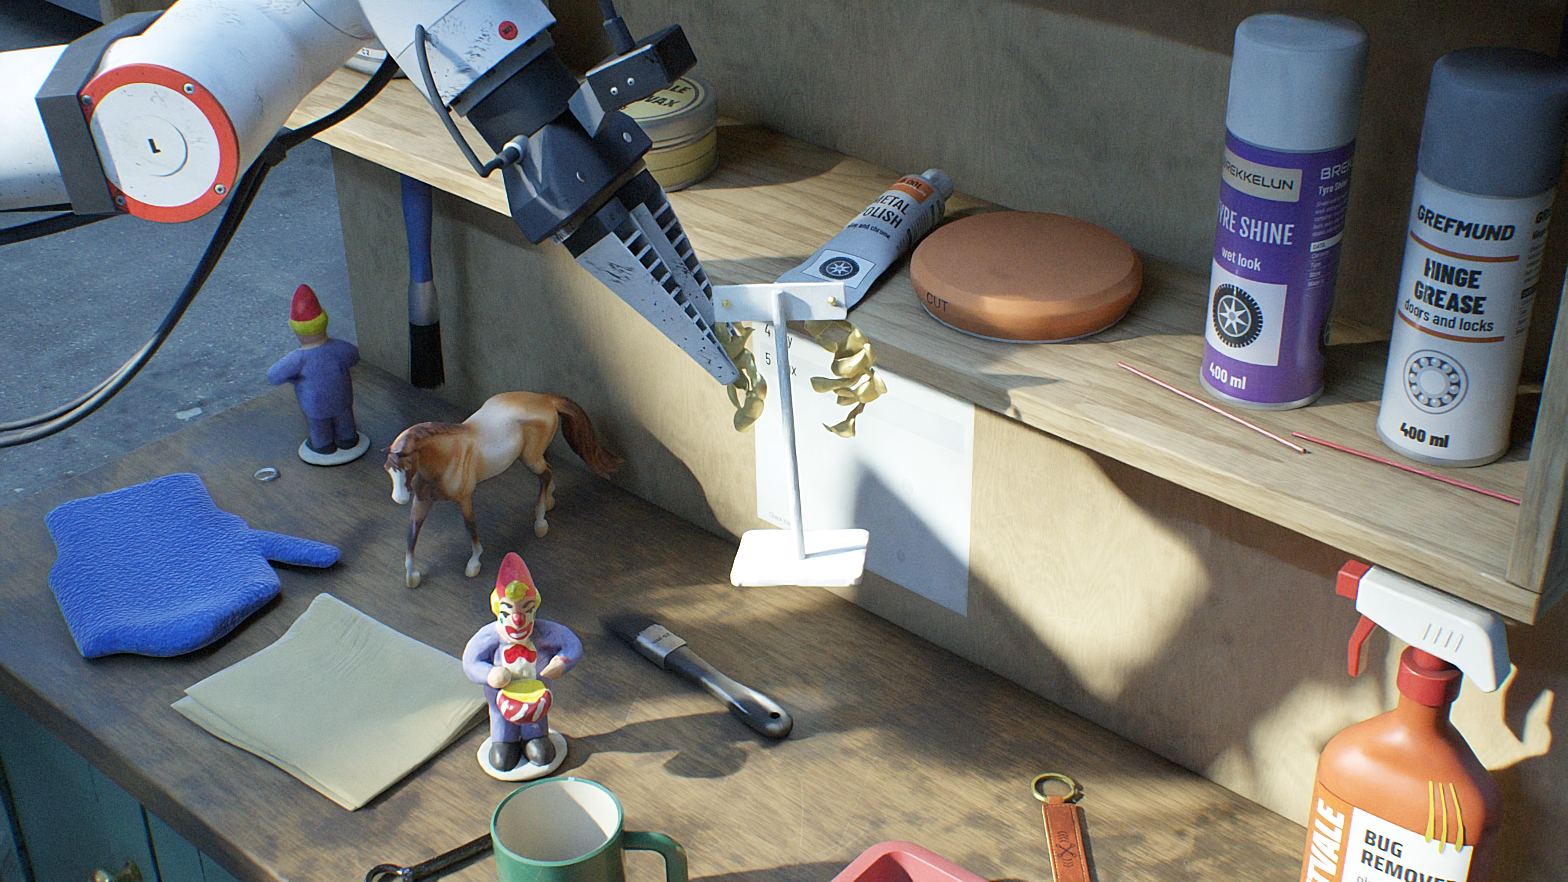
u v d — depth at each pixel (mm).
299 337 1689
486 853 1309
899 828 1324
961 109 1283
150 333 3936
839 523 1524
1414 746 1111
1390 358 1009
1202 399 1065
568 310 1657
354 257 1851
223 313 4007
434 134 1410
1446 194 940
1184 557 1303
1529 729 1172
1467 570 926
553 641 1348
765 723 1403
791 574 1086
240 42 974
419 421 1804
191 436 1786
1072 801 1345
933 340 1128
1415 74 1060
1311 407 1056
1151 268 1205
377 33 1022
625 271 1038
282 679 1463
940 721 1421
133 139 937
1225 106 1148
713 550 1615
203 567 1574
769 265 1217
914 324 1146
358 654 1473
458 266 1741
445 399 1840
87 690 1467
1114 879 1279
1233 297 1033
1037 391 1076
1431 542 944
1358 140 1098
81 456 3529
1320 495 981
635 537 1633
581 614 1541
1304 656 1266
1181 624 1327
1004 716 1425
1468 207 935
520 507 1675
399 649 1468
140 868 1520
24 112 948
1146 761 1380
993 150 1278
